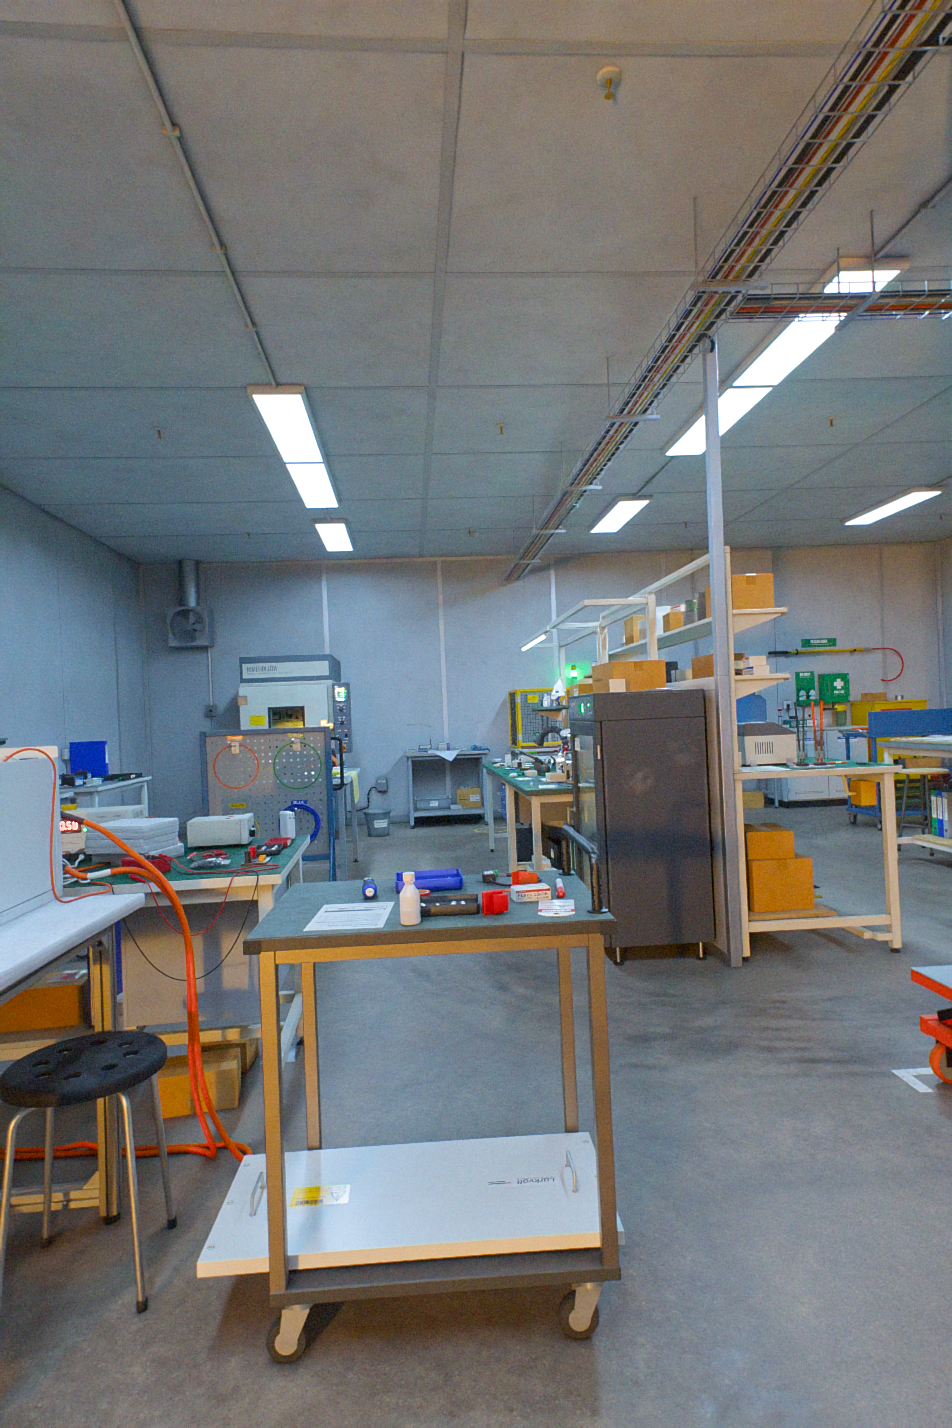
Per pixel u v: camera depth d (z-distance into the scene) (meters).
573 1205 1.680
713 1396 1.433
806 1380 1.461
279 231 3.116
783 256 3.448
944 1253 1.774
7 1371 1.568
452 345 4.101
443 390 4.650
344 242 3.200
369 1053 2.913
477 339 4.048
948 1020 2.519
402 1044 2.979
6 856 1.830
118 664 8.362
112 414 4.824
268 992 1.523
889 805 3.831
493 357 4.256
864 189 3.040
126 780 6.573
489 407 4.933
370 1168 1.849
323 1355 1.556
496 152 2.738
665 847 3.774
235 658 9.225
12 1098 1.674
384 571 9.356
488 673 9.445
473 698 9.431
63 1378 1.542
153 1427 1.425
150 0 2.147
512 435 5.439
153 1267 1.830
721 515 3.702
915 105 2.640
